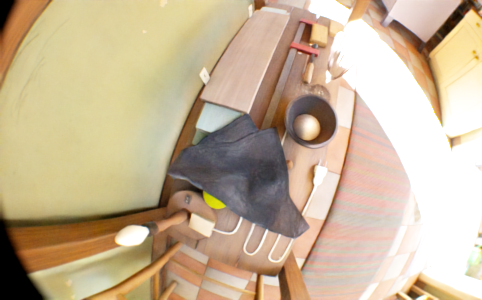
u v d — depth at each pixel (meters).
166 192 0.458
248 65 0.383
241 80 0.370
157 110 0.349
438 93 0.700
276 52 0.490
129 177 0.274
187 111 0.504
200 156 0.380
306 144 0.337
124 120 0.238
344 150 0.600
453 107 0.496
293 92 0.447
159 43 0.265
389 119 0.633
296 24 0.540
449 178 0.510
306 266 0.449
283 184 0.355
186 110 0.496
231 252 0.319
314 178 0.369
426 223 0.443
